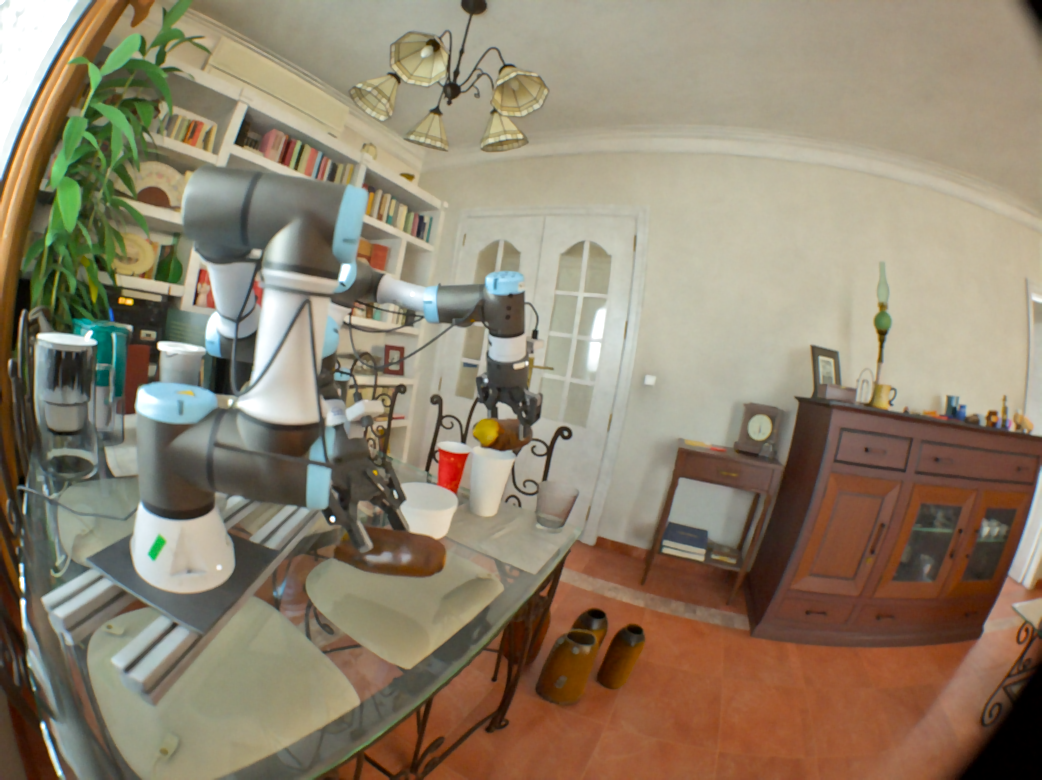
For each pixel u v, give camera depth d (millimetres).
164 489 274
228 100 1395
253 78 1551
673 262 1953
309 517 544
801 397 1374
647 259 2041
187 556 283
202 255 308
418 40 986
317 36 1522
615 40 1311
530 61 1619
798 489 1198
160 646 187
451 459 823
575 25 1285
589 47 1410
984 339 684
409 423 2854
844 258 1358
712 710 671
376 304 2634
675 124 1816
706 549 1425
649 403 1970
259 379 299
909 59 459
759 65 1087
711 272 1826
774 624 979
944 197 851
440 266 2870
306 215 291
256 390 311
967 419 606
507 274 594
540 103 1149
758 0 748
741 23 909
